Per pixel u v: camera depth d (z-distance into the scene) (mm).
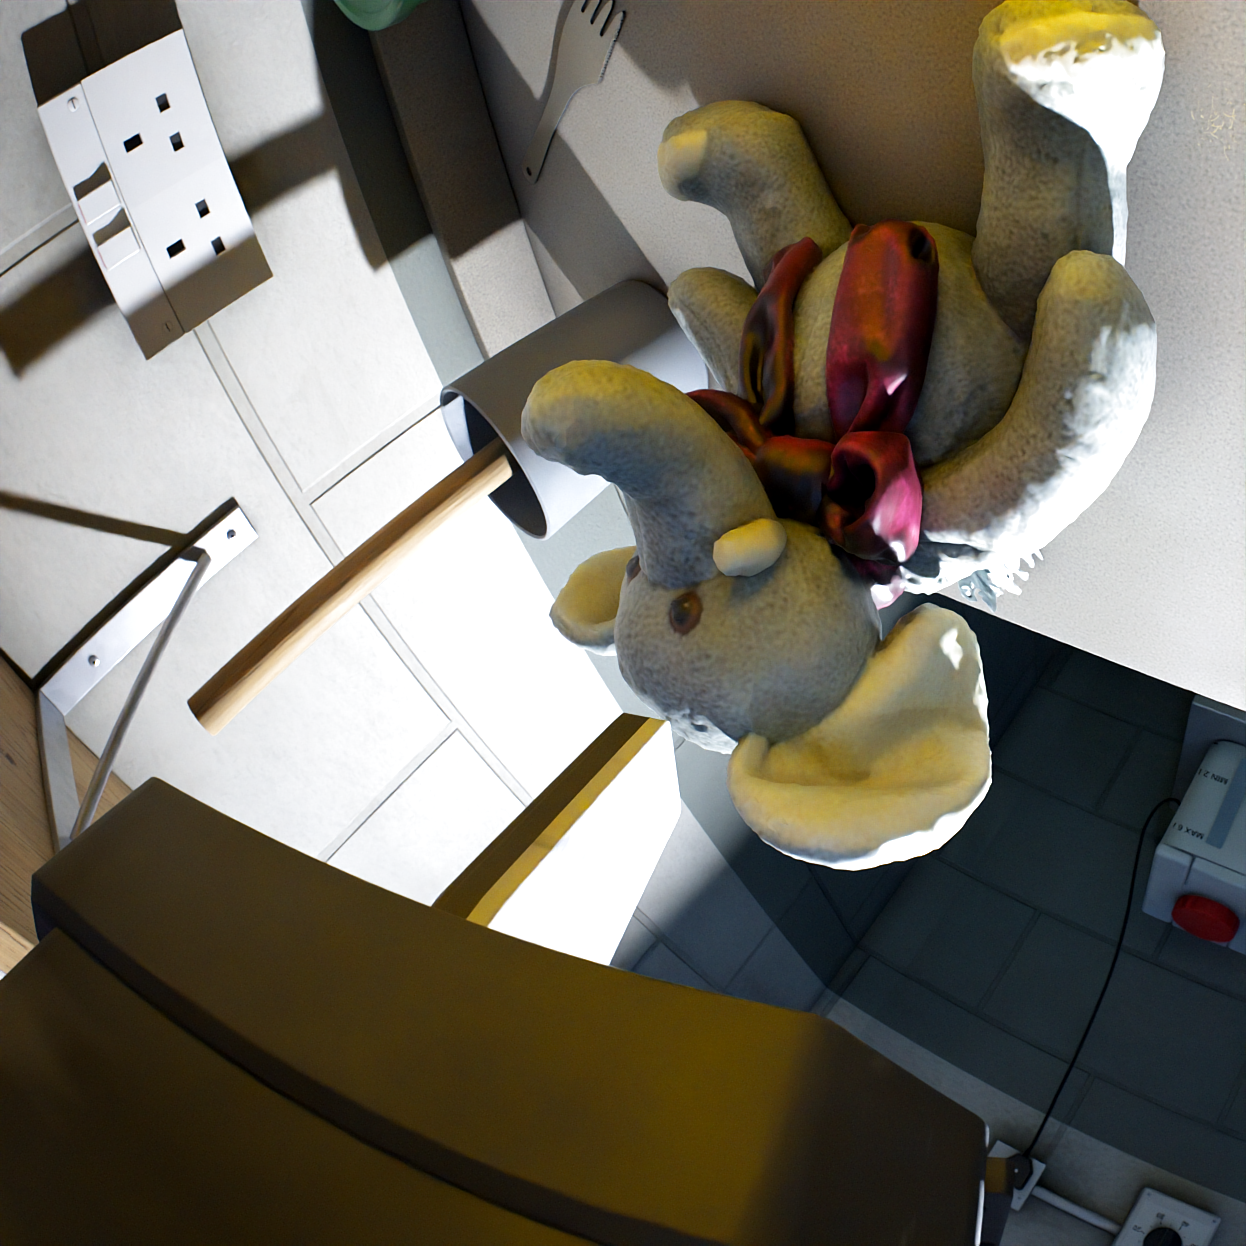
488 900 75
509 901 77
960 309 265
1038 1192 961
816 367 262
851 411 258
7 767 180
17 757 194
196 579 329
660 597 230
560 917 88
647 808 116
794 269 276
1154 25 203
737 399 258
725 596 226
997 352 268
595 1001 56
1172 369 299
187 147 263
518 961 58
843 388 254
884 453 233
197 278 290
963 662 271
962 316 265
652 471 208
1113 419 241
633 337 415
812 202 312
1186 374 297
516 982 56
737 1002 59
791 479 249
